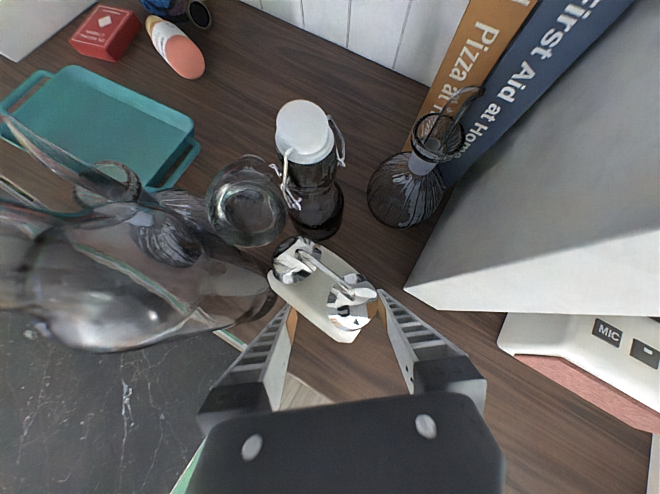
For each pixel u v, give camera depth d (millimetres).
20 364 382
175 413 367
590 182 88
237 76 352
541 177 123
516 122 214
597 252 75
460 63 174
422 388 86
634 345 179
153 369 383
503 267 113
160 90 343
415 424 65
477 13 146
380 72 358
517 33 153
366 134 327
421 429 63
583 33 126
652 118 78
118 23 351
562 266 90
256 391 92
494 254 124
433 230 287
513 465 227
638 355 177
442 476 54
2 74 347
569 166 106
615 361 177
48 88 319
